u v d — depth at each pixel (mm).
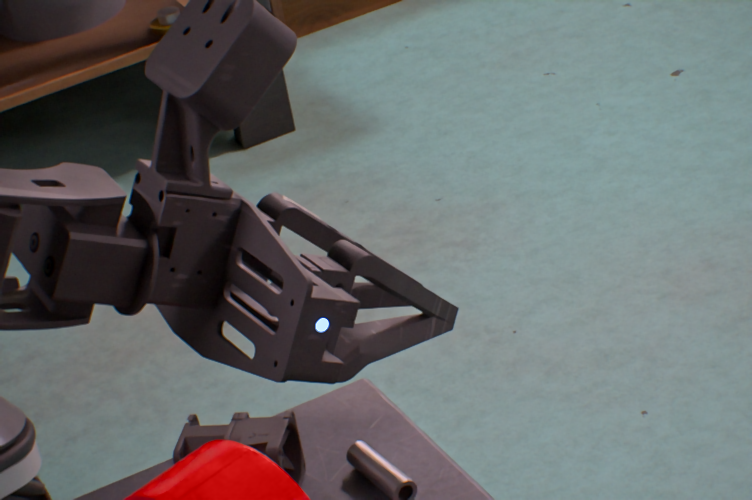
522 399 2724
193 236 864
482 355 2824
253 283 858
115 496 1179
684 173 3147
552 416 2681
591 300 2895
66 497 2702
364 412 1210
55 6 3399
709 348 2752
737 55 3444
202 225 865
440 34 3693
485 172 3247
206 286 875
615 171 3185
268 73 846
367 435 1190
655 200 3094
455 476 1145
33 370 2974
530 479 2578
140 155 3485
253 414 2794
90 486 2714
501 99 3445
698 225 3015
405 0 3839
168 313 912
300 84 3614
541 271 2979
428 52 3639
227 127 849
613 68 3475
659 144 3234
